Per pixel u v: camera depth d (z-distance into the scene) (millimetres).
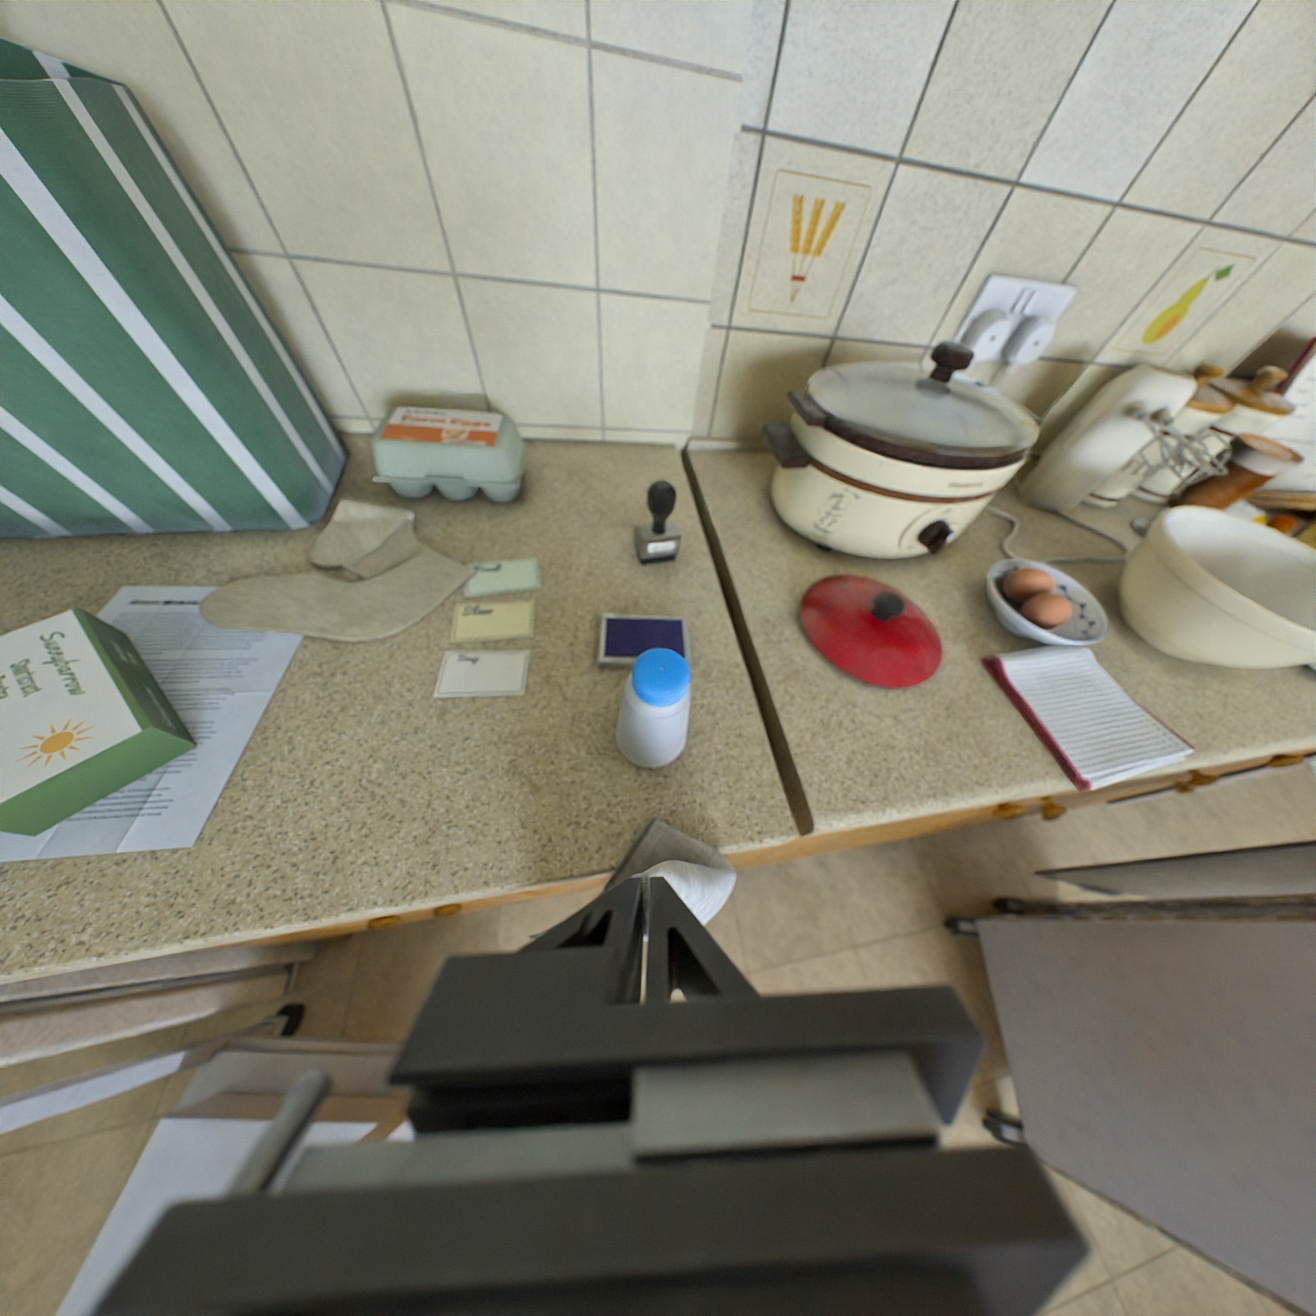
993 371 609
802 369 561
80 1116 741
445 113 342
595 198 397
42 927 229
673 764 330
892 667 399
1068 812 1343
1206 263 535
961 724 389
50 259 248
